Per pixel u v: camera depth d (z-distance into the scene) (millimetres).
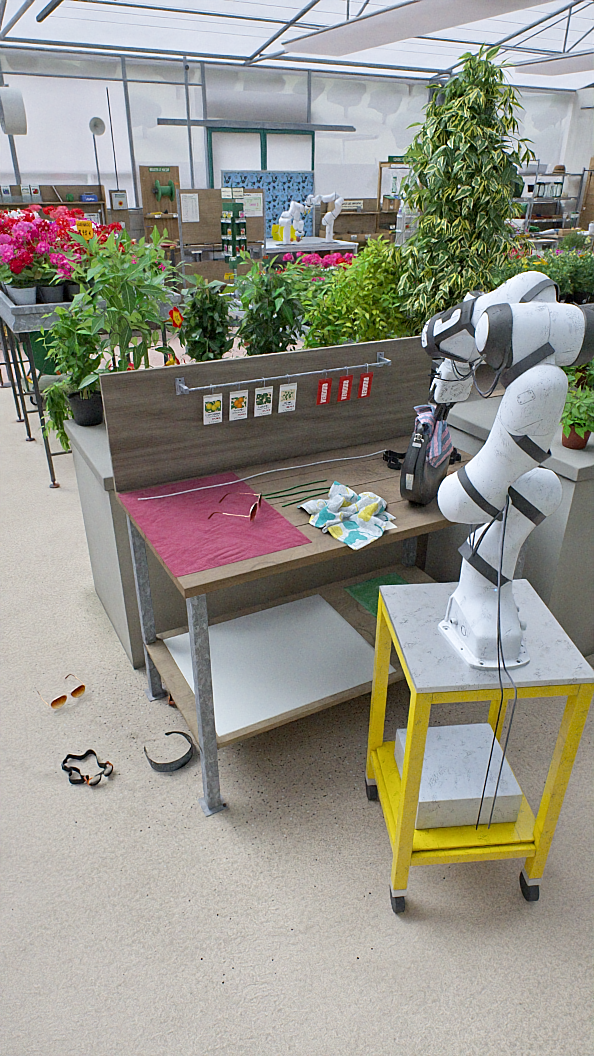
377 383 2338
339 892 1757
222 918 1695
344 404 2310
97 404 2550
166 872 1806
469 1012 1507
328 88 9980
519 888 1769
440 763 1730
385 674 1787
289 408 2158
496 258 2692
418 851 1633
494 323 1164
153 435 2027
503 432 1230
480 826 1681
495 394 4217
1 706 2365
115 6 7320
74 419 2651
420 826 1667
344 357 2229
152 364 6597
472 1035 1467
